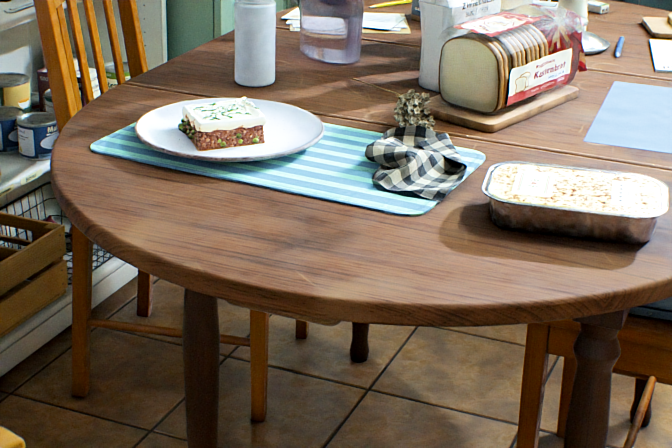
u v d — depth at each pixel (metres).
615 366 1.946
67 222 3.135
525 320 1.316
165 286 3.019
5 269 2.521
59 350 2.711
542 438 2.444
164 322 2.846
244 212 1.513
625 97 2.006
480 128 1.826
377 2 2.581
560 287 1.345
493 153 1.738
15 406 2.495
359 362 2.701
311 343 2.774
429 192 1.565
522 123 1.868
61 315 2.731
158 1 2.883
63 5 2.534
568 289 1.341
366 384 2.616
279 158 1.684
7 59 2.842
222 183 1.601
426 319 1.302
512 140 1.794
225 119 1.692
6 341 2.559
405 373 2.664
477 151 1.734
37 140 2.578
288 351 2.737
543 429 2.475
